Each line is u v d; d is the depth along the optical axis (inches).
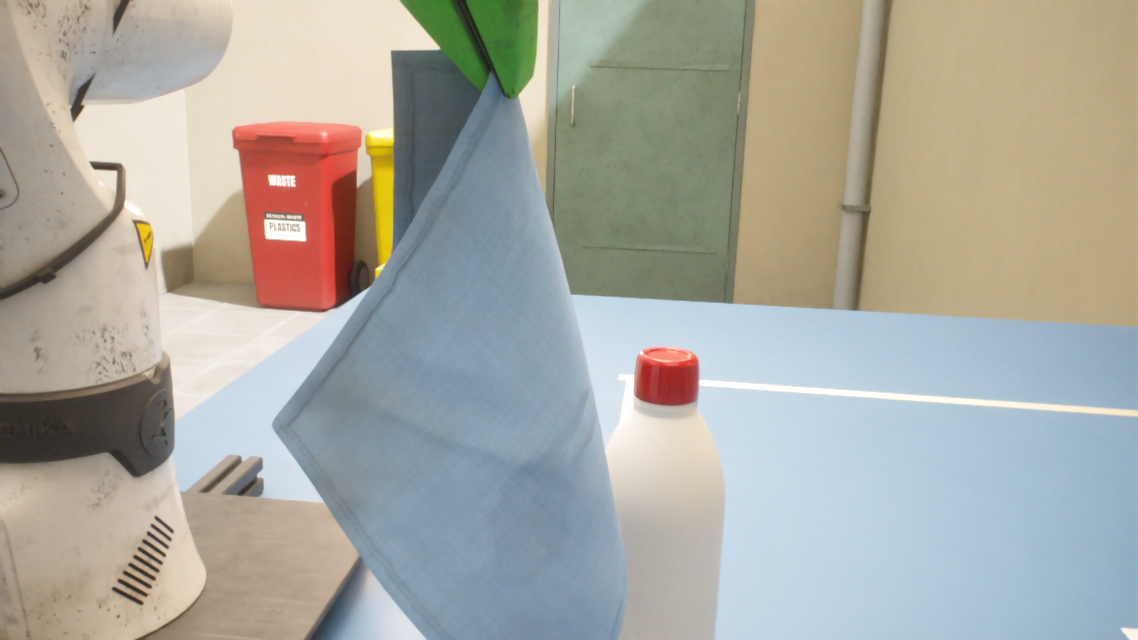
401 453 15.07
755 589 26.74
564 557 15.41
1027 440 38.79
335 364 15.50
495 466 14.80
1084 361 50.42
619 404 41.40
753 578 27.33
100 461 20.22
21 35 17.14
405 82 14.85
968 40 122.38
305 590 23.13
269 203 182.08
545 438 14.96
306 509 27.35
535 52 14.29
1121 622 25.67
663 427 19.03
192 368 151.09
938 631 24.98
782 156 191.51
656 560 19.04
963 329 56.21
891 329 55.65
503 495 14.85
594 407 15.96
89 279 19.40
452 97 15.09
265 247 184.90
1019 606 26.31
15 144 17.68
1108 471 35.89
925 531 30.57
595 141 194.80
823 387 44.65
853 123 174.52
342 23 195.06
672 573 19.11
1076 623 25.56
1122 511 32.50
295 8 195.40
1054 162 92.43
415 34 193.96
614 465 19.35
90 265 19.37
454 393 14.76
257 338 168.94
